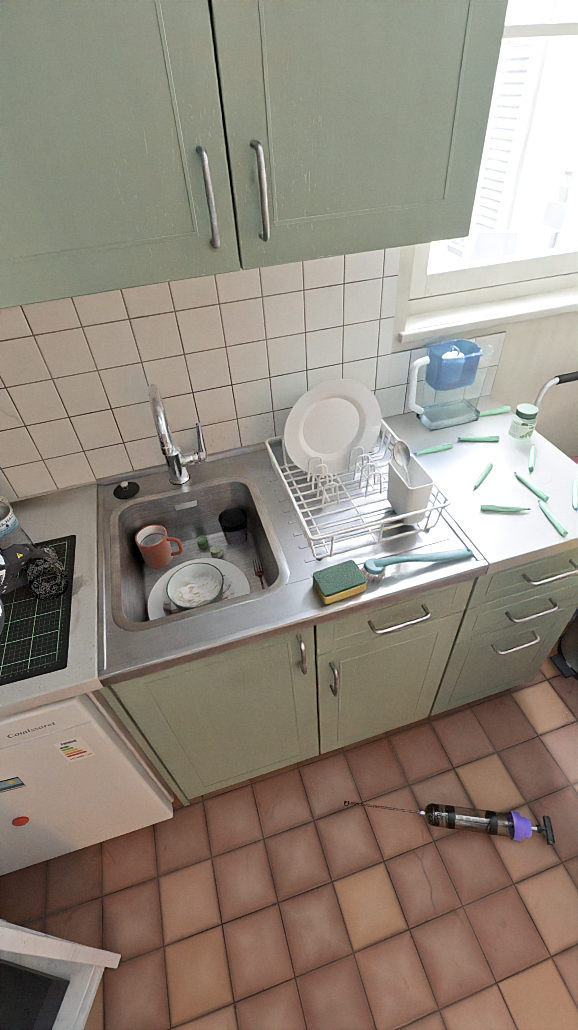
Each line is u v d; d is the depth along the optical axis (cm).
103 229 63.6
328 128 63.5
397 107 64.2
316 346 119.0
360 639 106.8
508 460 122.5
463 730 160.2
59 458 118.3
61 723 90.6
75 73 53.0
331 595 91.9
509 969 116.7
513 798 144.5
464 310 132.2
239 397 122.0
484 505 108.7
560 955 117.9
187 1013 114.3
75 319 98.8
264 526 110.6
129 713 104.7
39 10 49.1
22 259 63.0
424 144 68.1
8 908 131.3
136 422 118.2
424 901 127.7
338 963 119.5
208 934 125.2
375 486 118.9
